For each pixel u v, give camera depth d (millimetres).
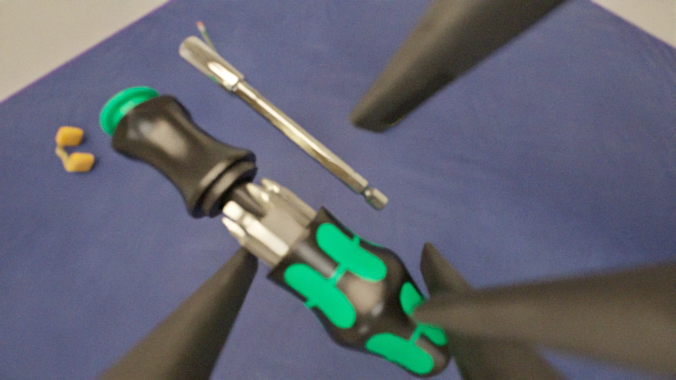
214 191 83
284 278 84
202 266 321
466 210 355
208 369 68
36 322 296
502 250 340
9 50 356
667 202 369
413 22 460
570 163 383
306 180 361
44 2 351
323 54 431
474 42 55
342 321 82
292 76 415
